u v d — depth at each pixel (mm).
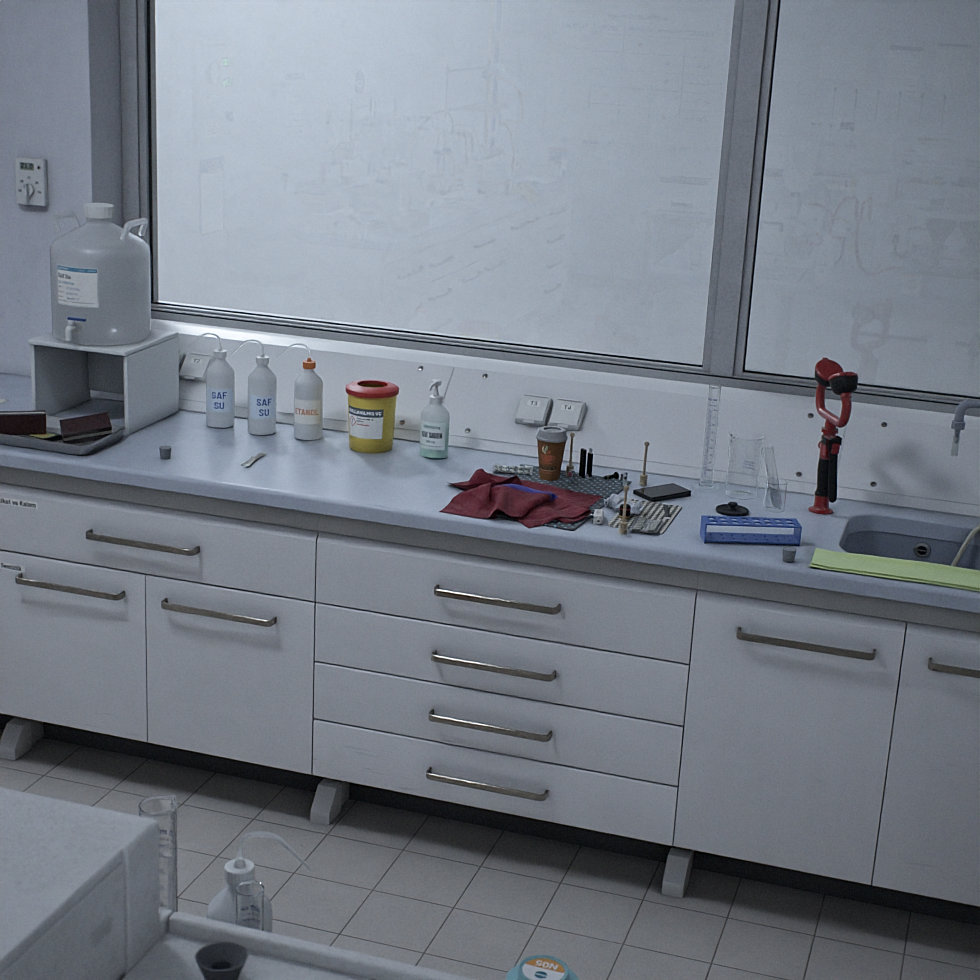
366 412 4145
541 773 3875
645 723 3758
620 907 3861
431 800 4221
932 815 3609
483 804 3946
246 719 4085
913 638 3513
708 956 3684
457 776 3946
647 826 3828
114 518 4042
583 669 3768
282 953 1242
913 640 3514
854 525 3890
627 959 3657
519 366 4375
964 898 3639
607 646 3735
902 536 3902
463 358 4433
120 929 1196
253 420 4279
